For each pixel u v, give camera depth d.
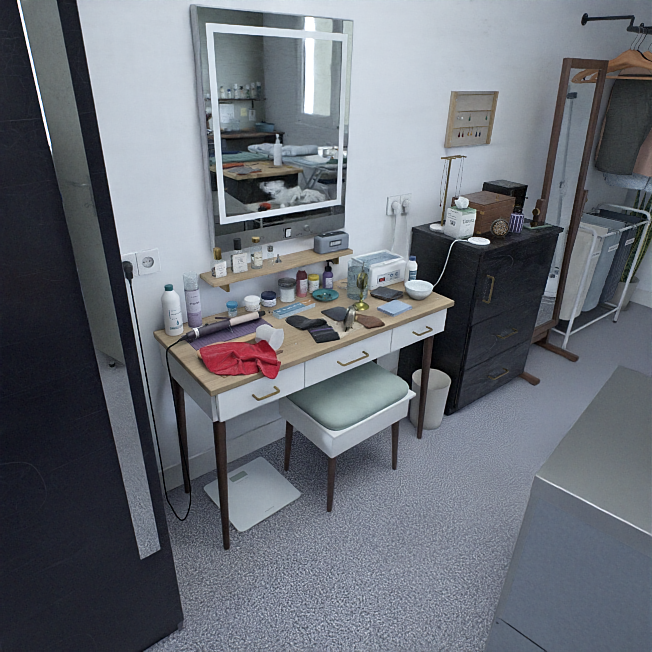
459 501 2.074
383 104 2.018
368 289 2.132
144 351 1.778
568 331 3.143
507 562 1.822
